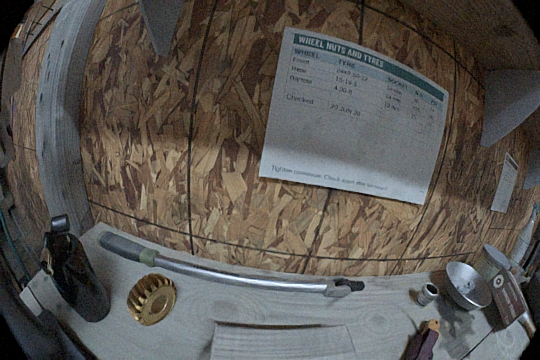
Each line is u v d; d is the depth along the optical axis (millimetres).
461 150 208
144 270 200
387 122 202
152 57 181
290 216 256
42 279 78
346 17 159
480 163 211
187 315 161
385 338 149
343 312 197
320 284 224
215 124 216
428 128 199
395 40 163
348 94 194
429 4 100
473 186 228
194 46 179
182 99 204
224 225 265
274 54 184
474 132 193
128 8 139
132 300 110
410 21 145
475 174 220
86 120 208
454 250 285
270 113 205
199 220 264
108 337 88
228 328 130
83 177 248
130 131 218
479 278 179
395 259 285
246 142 223
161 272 209
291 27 170
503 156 196
